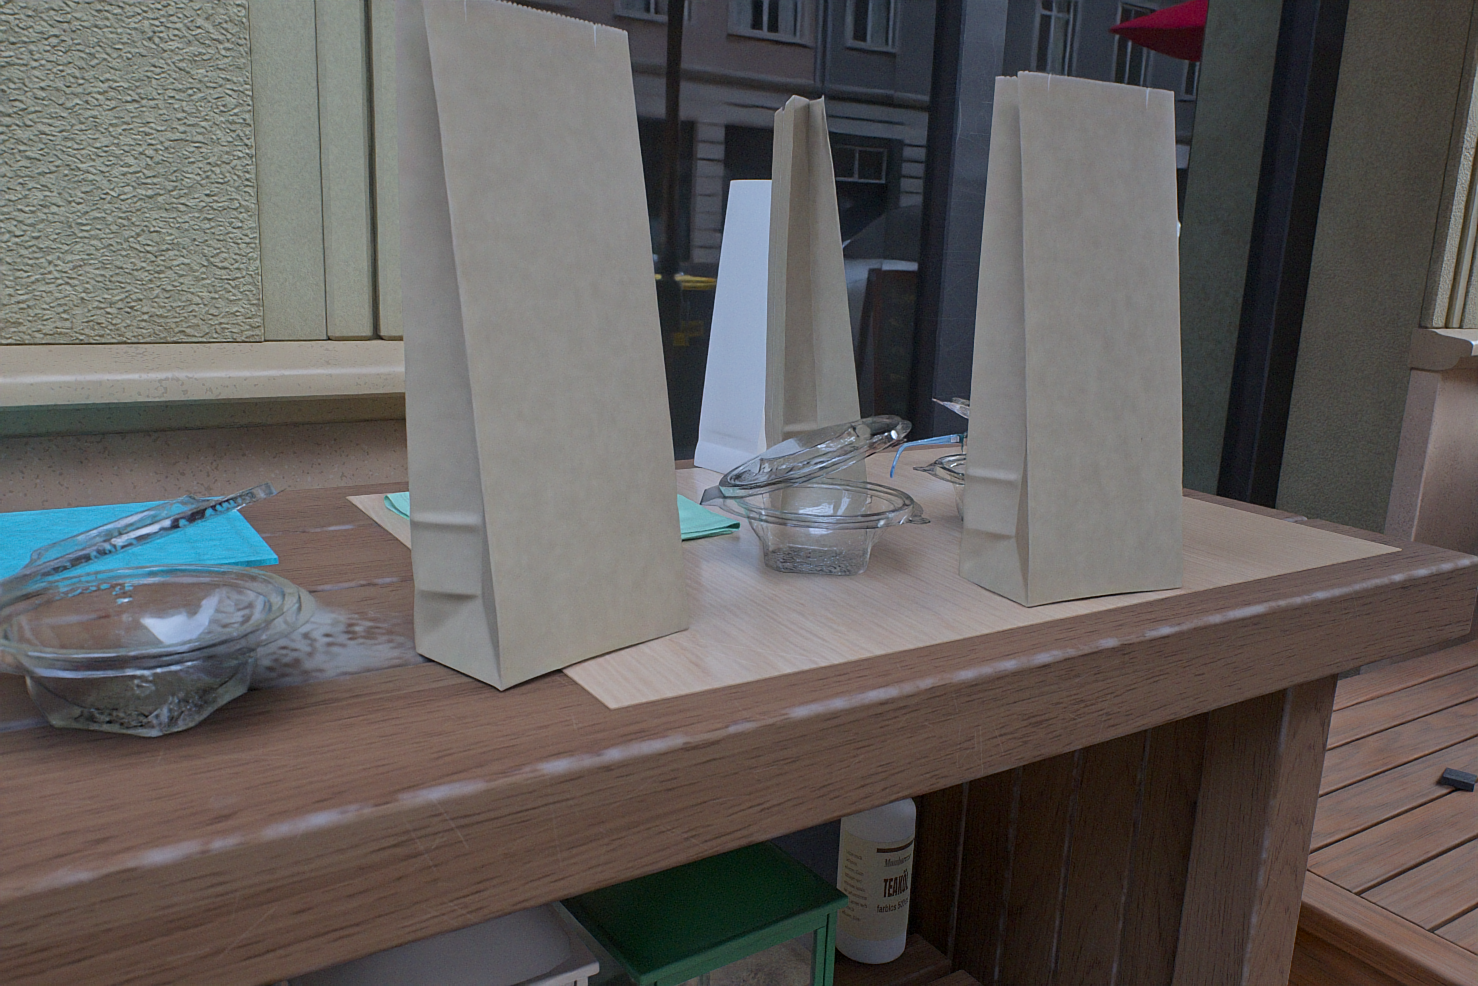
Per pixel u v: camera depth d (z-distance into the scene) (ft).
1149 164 2.207
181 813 1.276
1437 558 2.637
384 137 3.092
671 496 1.900
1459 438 6.391
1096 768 3.166
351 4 2.989
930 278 5.289
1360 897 3.439
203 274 2.919
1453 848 3.776
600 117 1.777
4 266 2.689
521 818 1.420
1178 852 2.960
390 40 3.049
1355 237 6.468
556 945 2.240
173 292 2.890
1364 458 6.530
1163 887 3.010
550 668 1.707
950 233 5.186
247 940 1.264
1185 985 2.889
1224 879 2.767
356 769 1.396
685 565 2.312
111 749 1.421
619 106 1.810
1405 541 2.787
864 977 3.527
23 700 1.554
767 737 1.607
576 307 1.733
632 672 1.735
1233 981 2.770
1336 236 6.558
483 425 1.606
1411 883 3.519
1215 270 7.223
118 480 2.829
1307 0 6.284
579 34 1.745
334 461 3.102
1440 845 3.759
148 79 2.767
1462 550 6.683
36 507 2.747
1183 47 8.387
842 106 10.772
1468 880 3.550
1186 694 2.134
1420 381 6.240
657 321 1.872
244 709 1.553
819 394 2.731
